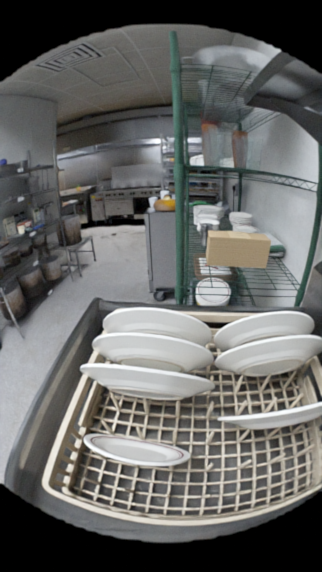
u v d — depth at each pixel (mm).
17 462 181
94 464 275
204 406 395
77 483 224
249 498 188
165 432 353
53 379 381
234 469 254
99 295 2406
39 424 289
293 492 154
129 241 4053
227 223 1371
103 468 260
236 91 530
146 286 2560
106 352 363
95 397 395
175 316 358
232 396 421
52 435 317
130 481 249
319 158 406
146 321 369
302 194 635
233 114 811
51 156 2413
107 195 4847
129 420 378
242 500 187
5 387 1192
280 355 298
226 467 269
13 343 1648
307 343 281
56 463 202
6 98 968
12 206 1888
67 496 143
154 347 312
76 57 813
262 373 393
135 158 5096
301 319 335
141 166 5049
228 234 764
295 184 679
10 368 1377
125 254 3472
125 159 5128
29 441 243
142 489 234
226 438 330
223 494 204
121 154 5058
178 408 349
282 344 285
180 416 373
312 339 276
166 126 3426
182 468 278
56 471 192
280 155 764
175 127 433
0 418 922
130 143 4739
